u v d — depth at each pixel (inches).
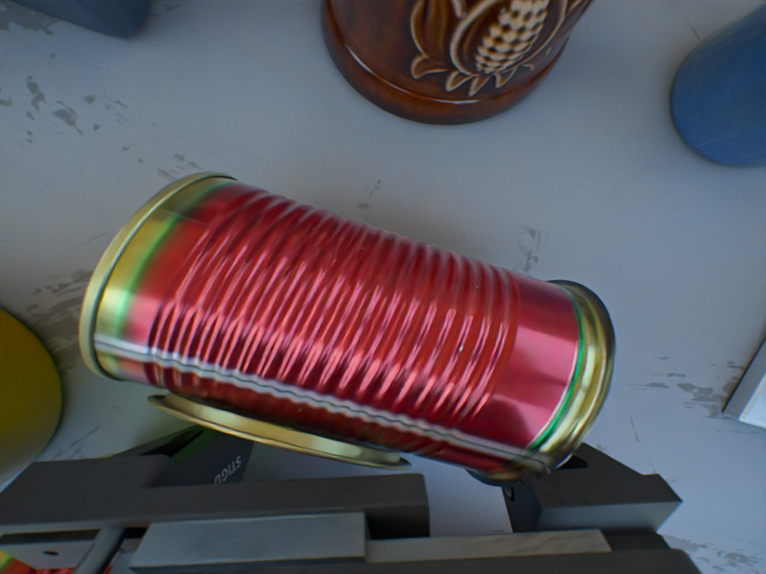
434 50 4.48
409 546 2.53
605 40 6.27
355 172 6.19
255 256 3.12
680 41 6.38
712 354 7.24
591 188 6.59
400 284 3.34
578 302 3.97
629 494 3.35
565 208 6.59
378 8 4.31
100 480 2.93
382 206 6.30
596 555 2.16
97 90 5.69
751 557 7.97
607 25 6.24
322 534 2.48
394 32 4.49
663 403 7.28
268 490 2.73
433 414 3.34
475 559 2.19
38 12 5.49
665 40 6.36
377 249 3.57
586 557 2.15
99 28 5.25
